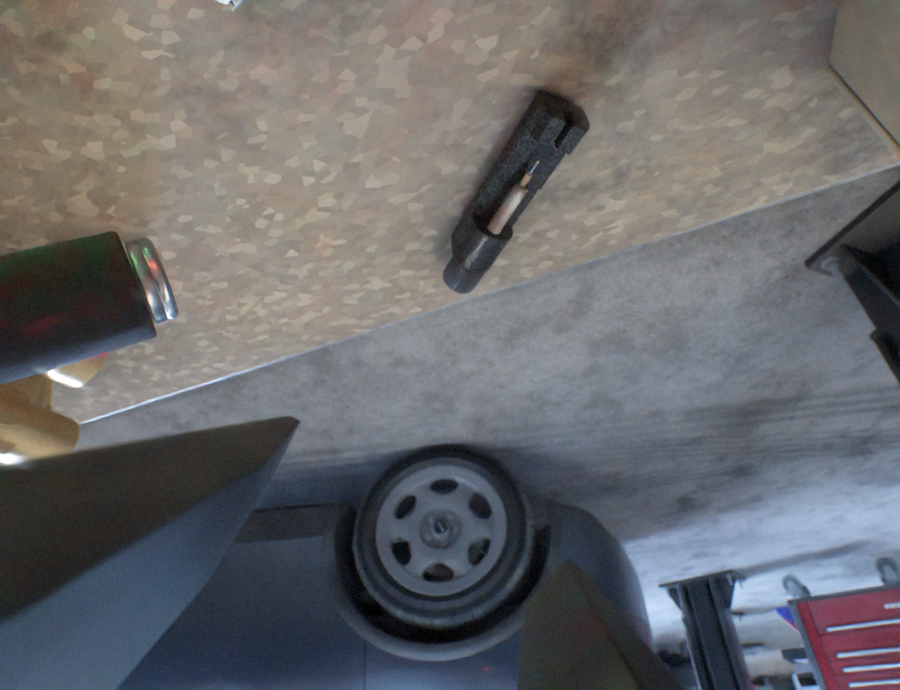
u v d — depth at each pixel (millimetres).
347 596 1897
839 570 3871
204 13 165
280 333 284
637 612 1847
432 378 1853
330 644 1817
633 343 1732
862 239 1383
